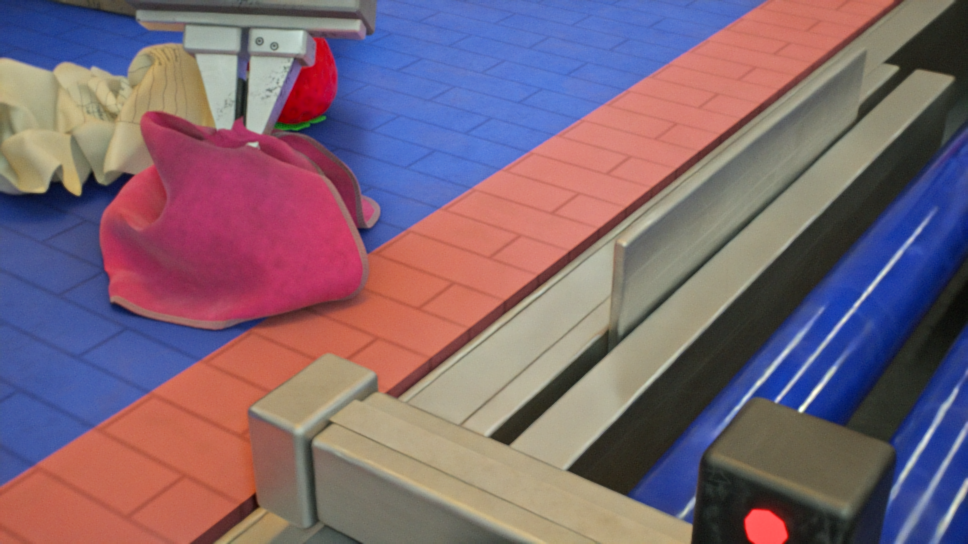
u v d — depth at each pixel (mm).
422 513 343
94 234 558
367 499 355
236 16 515
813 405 449
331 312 502
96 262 537
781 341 477
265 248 488
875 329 493
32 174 571
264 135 513
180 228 488
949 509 392
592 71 732
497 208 581
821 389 456
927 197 578
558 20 811
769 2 844
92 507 400
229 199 487
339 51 761
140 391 455
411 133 655
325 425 366
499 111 680
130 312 502
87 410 445
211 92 514
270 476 374
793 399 445
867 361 482
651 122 668
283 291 489
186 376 463
